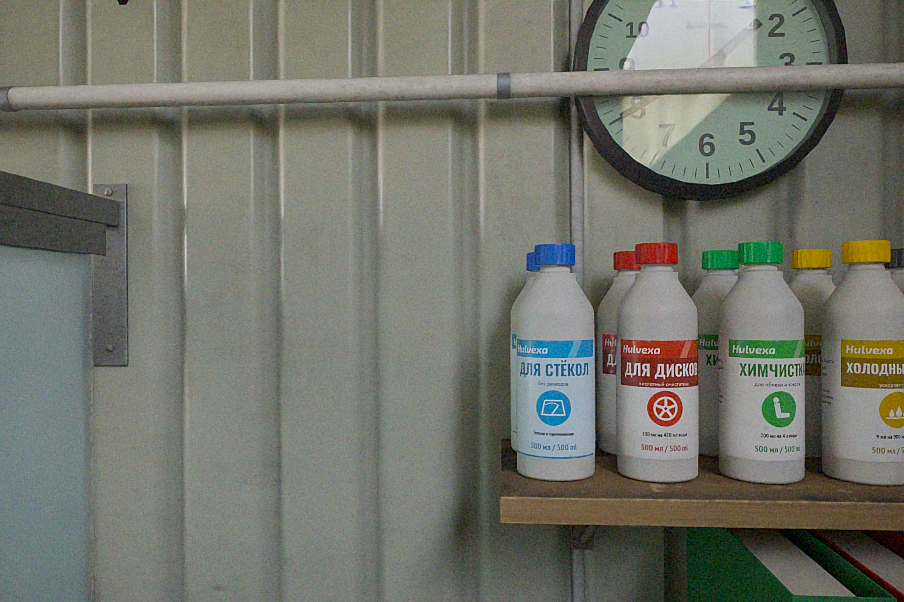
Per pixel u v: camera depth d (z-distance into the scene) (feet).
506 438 2.626
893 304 1.907
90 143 2.740
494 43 2.624
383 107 2.657
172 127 2.754
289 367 2.684
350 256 2.667
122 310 2.714
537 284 2.036
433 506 2.647
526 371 2.007
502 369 2.626
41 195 2.257
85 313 2.781
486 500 2.636
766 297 1.942
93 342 2.740
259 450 2.711
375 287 2.694
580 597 2.620
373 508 2.703
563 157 2.637
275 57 2.720
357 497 2.682
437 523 2.646
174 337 2.757
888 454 1.900
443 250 2.640
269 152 2.727
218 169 2.701
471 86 2.462
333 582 2.676
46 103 2.583
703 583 2.341
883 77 2.364
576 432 1.971
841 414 1.958
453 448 2.644
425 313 2.646
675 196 2.526
